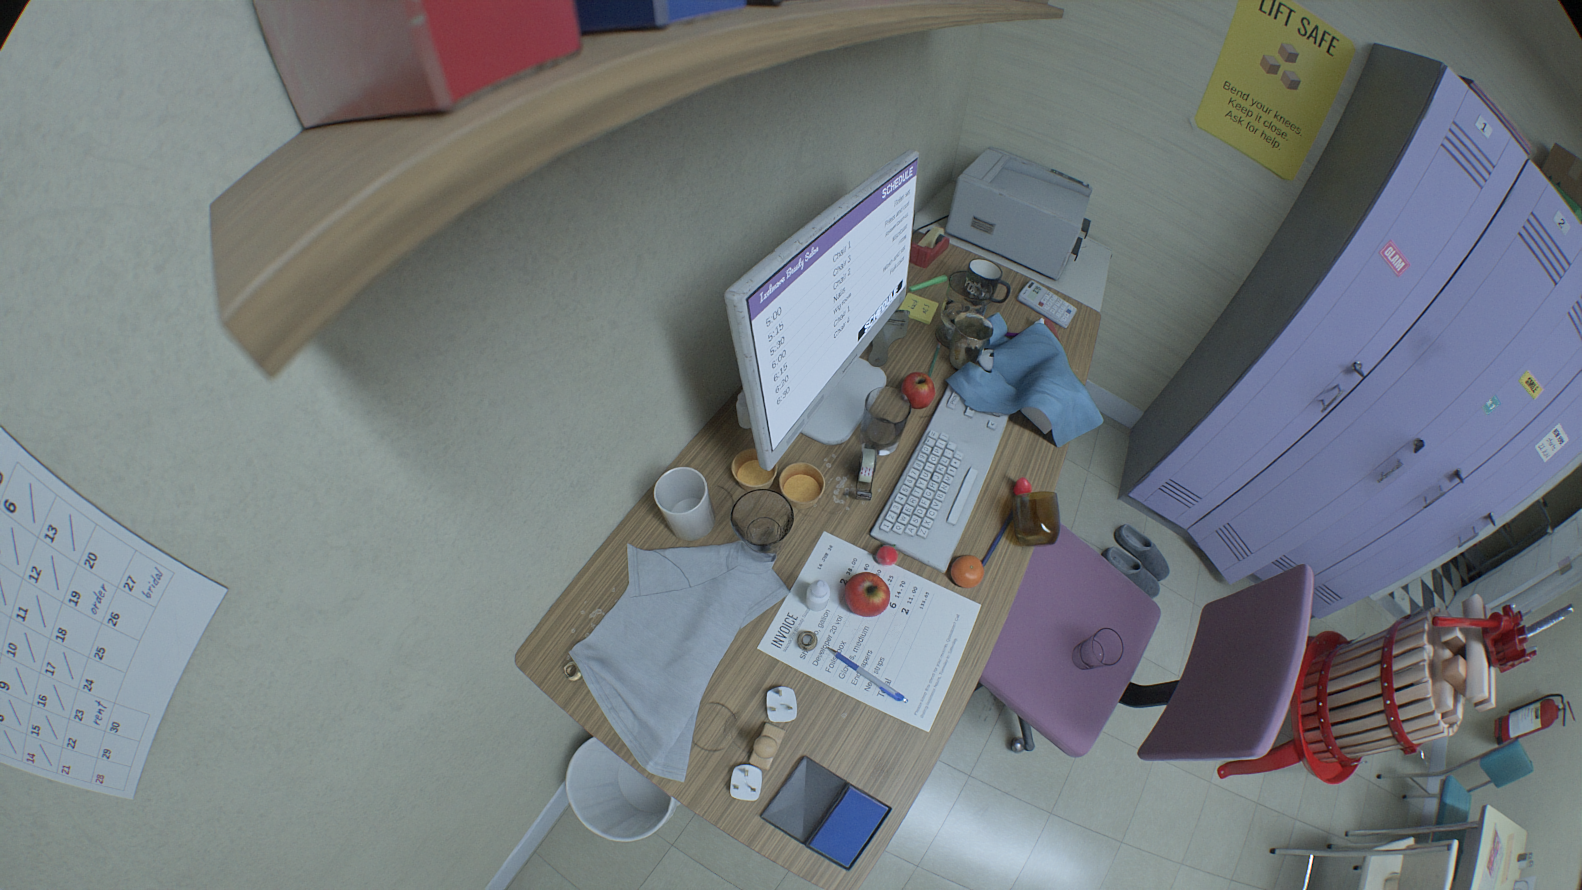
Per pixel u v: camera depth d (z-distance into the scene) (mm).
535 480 566
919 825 1122
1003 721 1270
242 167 136
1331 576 1115
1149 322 1466
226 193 122
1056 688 885
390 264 79
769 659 683
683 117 462
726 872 1052
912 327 1039
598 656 663
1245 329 1037
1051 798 1135
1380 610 1304
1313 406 870
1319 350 770
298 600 302
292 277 59
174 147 84
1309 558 1155
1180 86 824
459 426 425
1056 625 960
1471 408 406
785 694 640
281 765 293
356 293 75
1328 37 398
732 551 746
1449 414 476
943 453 845
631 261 530
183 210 111
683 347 719
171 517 166
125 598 125
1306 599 537
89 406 85
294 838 306
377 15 61
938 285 1124
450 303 352
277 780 287
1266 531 1167
